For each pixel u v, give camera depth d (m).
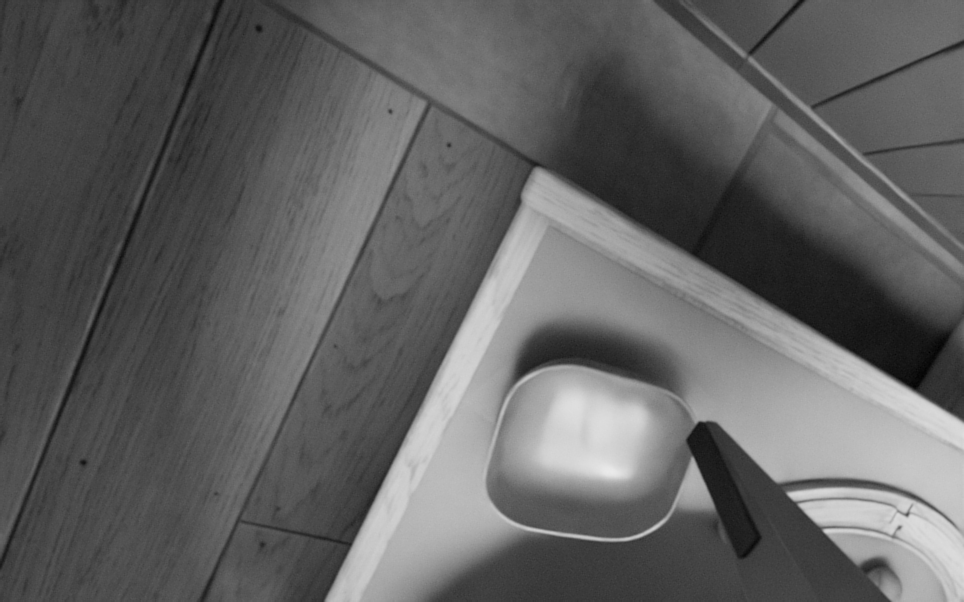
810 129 0.689
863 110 0.548
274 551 0.746
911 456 0.426
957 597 0.503
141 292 0.602
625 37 0.693
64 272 0.574
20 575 0.649
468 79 0.647
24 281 0.565
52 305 0.579
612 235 0.269
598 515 0.313
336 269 0.662
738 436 0.358
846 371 0.353
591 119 0.710
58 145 0.541
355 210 0.649
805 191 0.857
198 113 0.570
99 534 0.664
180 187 0.585
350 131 0.622
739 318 0.311
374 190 0.649
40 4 0.506
